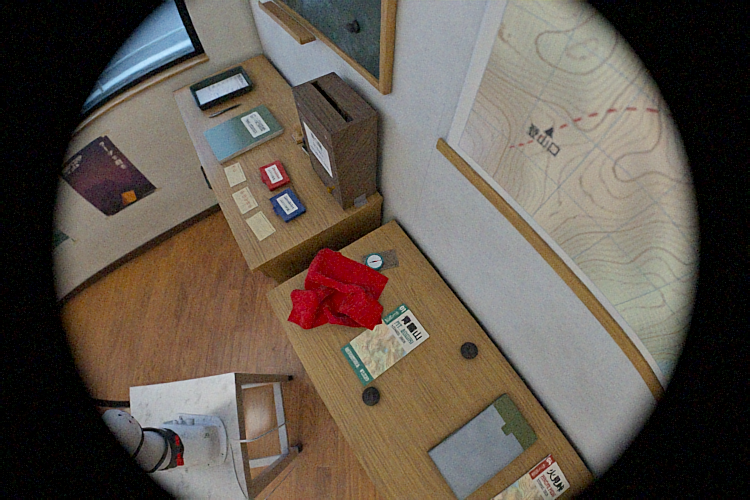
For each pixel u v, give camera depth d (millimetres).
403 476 598
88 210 1289
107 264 1631
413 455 618
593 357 443
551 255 409
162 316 1577
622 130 245
